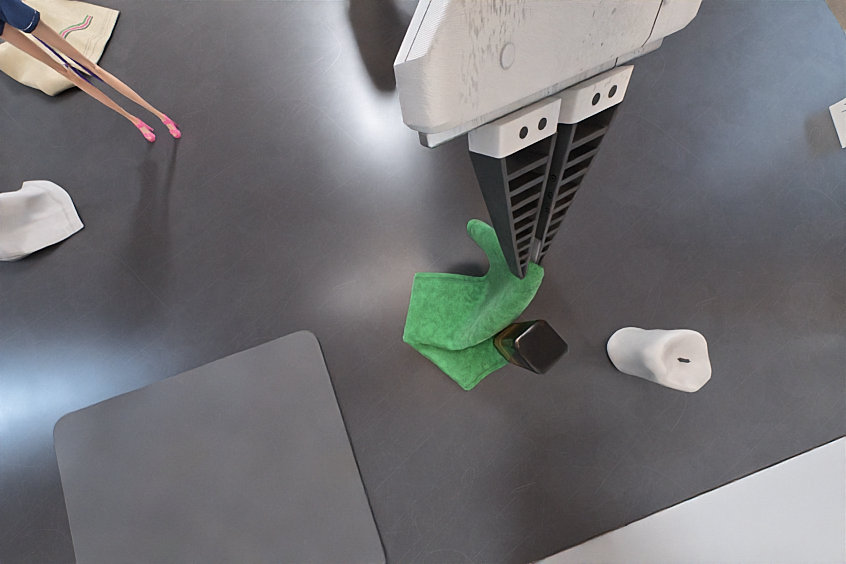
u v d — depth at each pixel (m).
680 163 0.354
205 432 0.310
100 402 0.314
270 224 0.344
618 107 0.107
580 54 0.080
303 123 0.360
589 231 0.343
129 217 0.345
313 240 0.341
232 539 0.296
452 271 0.336
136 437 0.309
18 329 0.328
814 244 0.340
